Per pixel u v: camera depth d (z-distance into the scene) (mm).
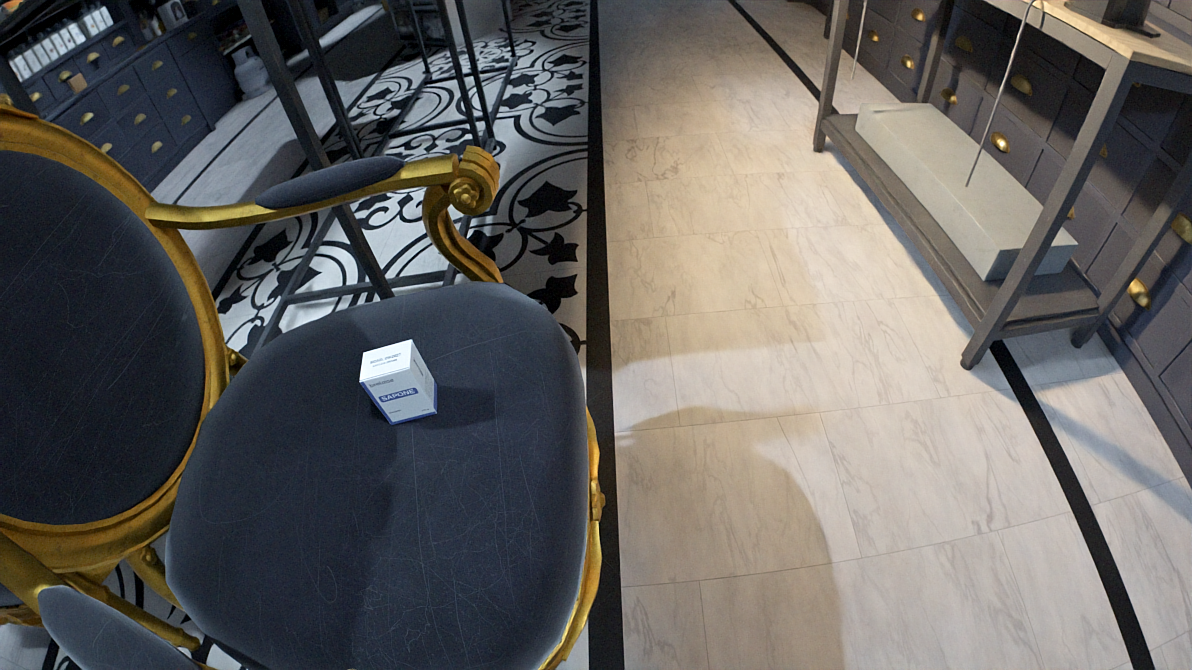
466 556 436
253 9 536
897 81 1999
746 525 931
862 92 2123
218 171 2374
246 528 458
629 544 930
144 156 2321
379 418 536
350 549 440
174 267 532
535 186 1745
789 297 1296
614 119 2042
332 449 517
